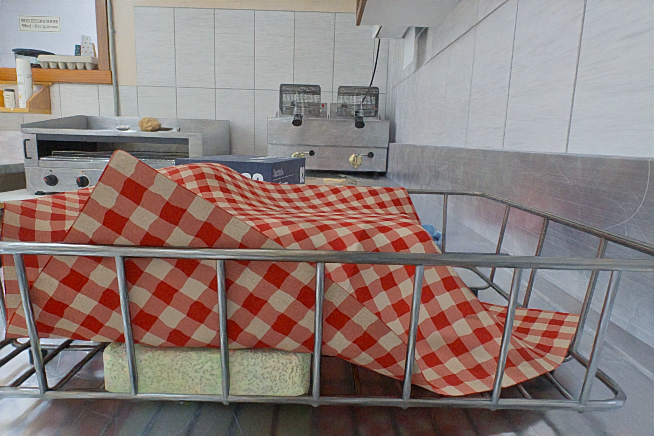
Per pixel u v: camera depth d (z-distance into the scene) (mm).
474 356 292
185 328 238
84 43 3207
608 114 491
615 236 291
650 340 363
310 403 249
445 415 269
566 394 267
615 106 479
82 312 237
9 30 8234
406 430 254
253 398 248
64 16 8182
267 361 246
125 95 2400
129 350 238
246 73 2374
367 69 2366
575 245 476
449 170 992
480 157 795
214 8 2321
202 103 2405
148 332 239
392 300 319
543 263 222
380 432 251
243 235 225
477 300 320
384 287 323
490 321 308
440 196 1062
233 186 448
